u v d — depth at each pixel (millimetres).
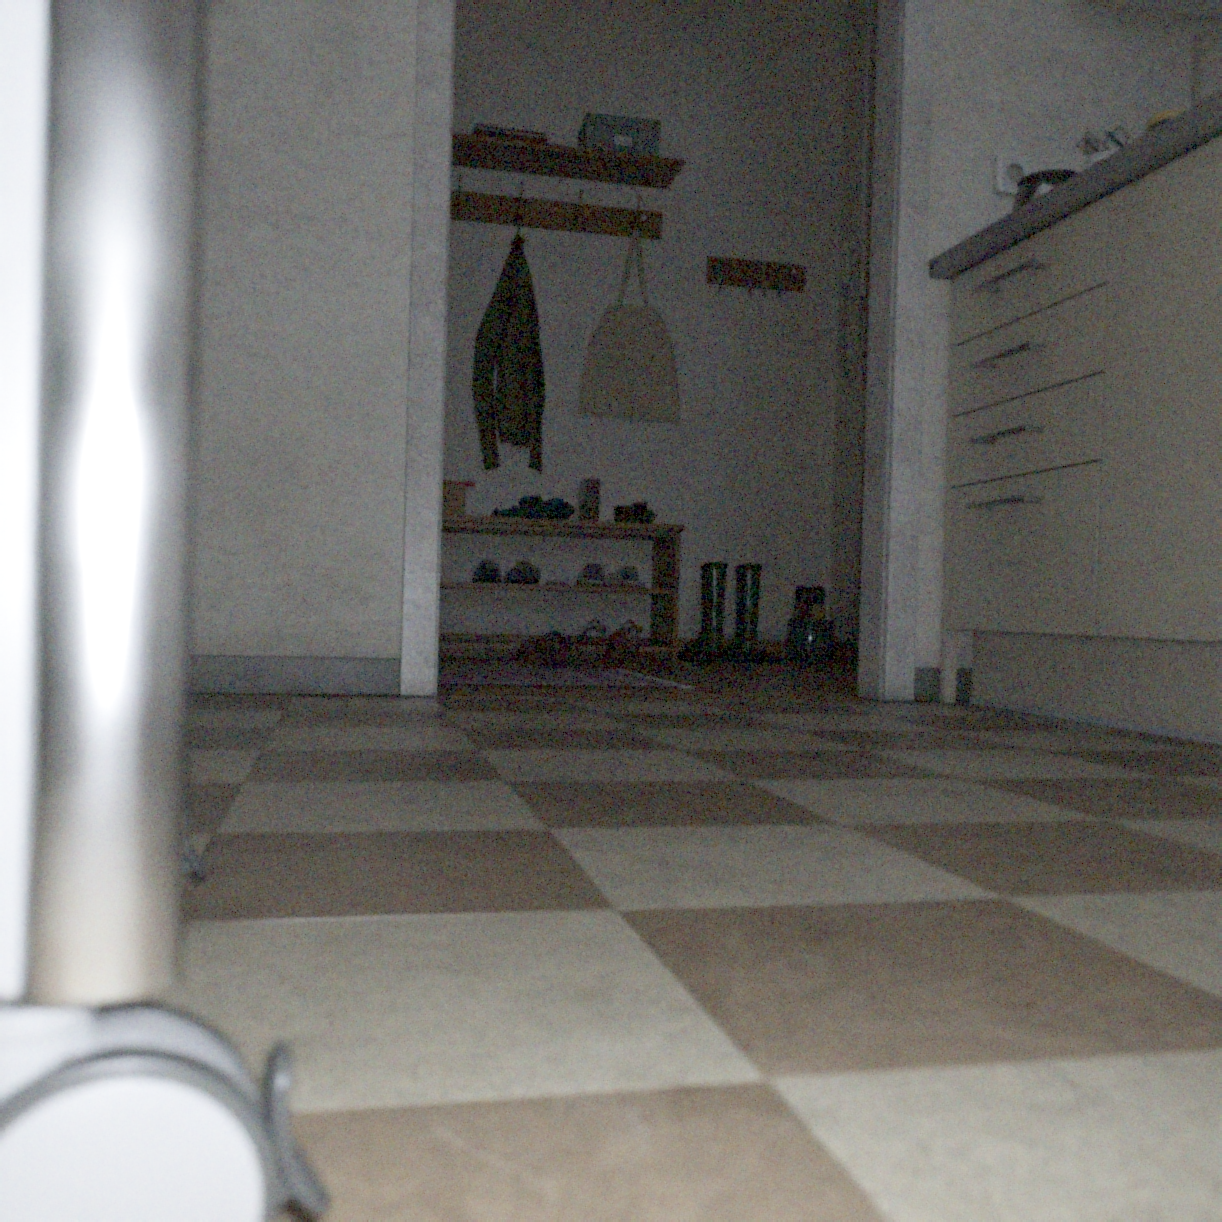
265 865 776
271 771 1197
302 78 2152
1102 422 1922
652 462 4288
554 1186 358
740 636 4083
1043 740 1718
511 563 4178
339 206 2170
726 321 4344
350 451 2180
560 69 4194
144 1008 295
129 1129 260
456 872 771
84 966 252
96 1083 259
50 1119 254
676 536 3974
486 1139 388
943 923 677
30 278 251
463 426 4134
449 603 4131
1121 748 1640
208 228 2119
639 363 4217
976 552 2291
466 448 4137
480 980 552
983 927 671
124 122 252
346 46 2169
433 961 579
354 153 2175
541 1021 500
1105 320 1921
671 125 4288
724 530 4353
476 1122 401
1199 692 1775
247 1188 271
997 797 1160
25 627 252
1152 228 1809
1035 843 927
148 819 258
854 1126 406
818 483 4433
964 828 984
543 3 4178
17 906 252
